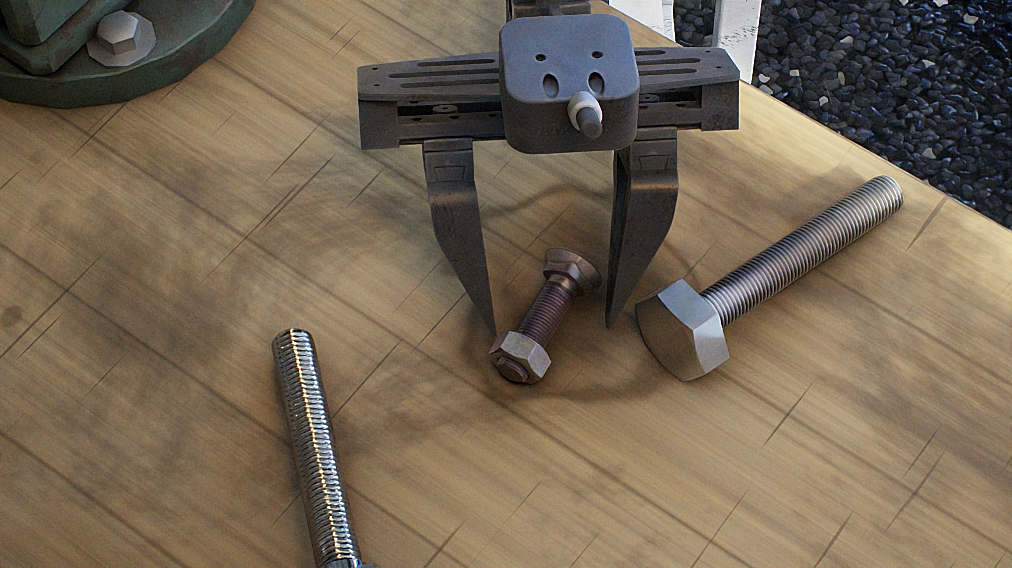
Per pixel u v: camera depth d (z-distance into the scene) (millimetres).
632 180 832
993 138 2044
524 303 898
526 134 735
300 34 979
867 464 854
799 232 891
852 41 2112
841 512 842
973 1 2136
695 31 2123
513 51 743
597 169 935
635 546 836
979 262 904
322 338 891
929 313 891
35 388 881
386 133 824
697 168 934
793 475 852
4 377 884
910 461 854
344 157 941
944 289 897
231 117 954
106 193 933
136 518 848
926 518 840
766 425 864
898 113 2063
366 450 862
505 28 752
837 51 2105
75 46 938
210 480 856
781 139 941
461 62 854
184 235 921
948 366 877
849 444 859
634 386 875
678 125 836
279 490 853
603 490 850
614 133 738
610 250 881
